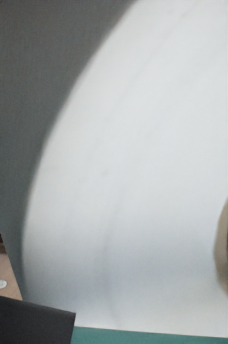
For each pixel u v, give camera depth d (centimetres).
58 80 10.6
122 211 12.2
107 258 12.9
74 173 11.3
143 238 12.8
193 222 13.0
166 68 10.5
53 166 11.1
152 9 9.8
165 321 14.9
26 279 12.7
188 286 14.3
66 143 10.9
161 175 11.9
